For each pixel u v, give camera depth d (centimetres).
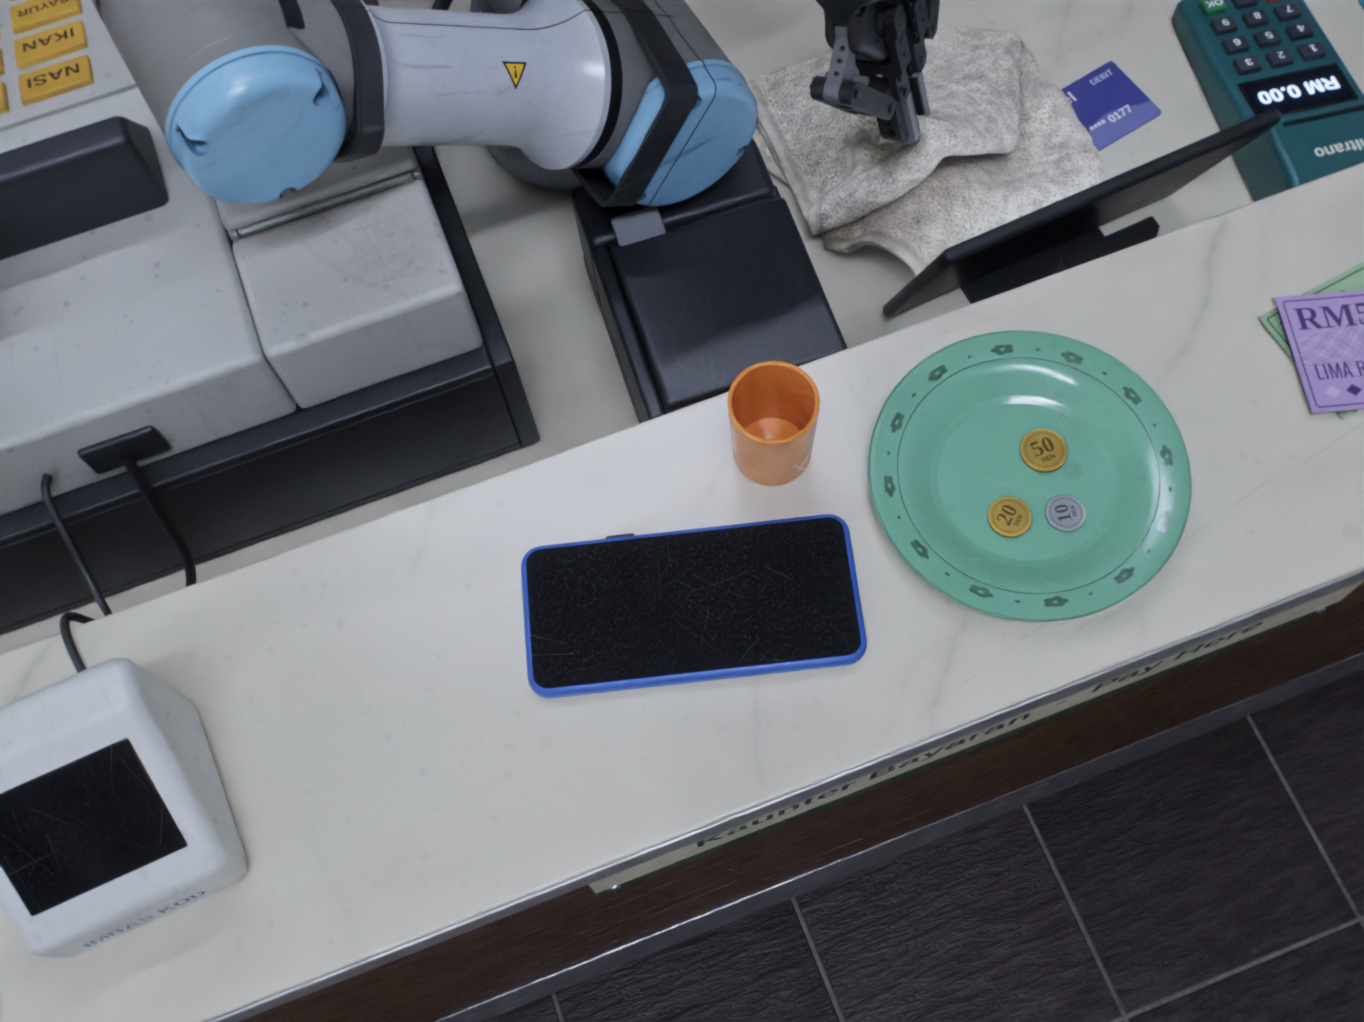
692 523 67.2
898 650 64.4
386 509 85.7
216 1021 59.7
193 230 72.9
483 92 67.5
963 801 137.6
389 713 64.3
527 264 91.9
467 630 65.7
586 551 65.9
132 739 56.5
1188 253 71.6
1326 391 67.8
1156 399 66.8
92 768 56.3
